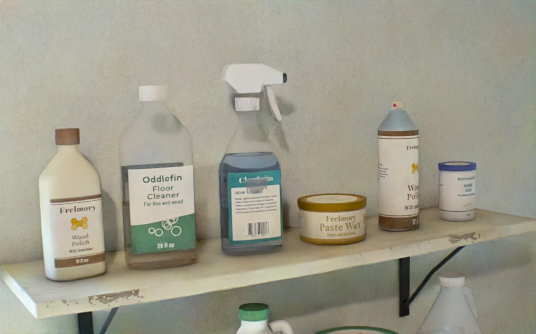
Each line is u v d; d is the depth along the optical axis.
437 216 1.334
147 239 1.001
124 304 0.911
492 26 1.486
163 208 1.005
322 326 1.332
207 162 1.199
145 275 0.981
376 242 1.142
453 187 1.276
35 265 1.040
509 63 1.517
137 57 1.129
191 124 1.180
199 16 1.173
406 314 1.419
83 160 0.962
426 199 1.429
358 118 1.336
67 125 1.084
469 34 1.456
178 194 1.012
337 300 1.344
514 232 1.240
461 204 1.275
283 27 1.248
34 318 1.077
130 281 0.951
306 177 1.292
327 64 1.296
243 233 1.074
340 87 1.313
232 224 1.072
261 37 1.230
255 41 1.225
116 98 1.117
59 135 0.950
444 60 1.427
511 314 1.579
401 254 1.119
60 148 0.956
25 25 1.041
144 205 0.997
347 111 1.324
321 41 1.287
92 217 0.965
